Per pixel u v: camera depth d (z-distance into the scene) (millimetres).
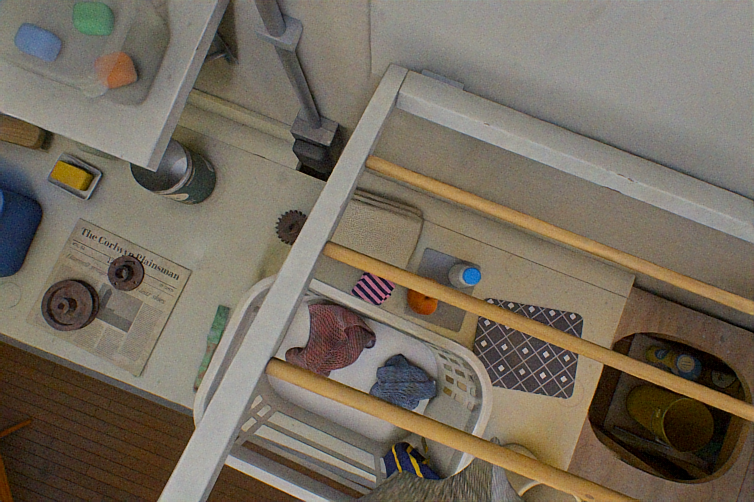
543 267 856
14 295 846
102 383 1748
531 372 839
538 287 853
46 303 819
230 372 221
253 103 739
